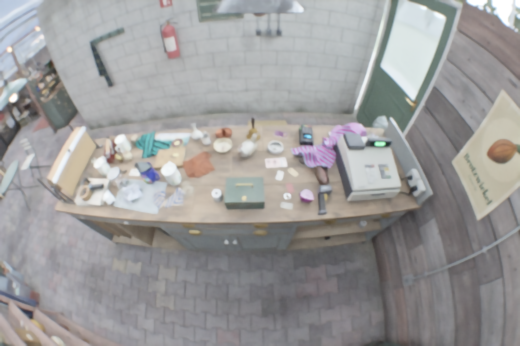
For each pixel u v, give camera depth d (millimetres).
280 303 1502
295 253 1777
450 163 836
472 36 427
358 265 1666
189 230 1234
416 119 1131
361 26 1807
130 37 1799
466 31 454
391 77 1868
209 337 1301
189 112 2923
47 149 2743
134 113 2818
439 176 939
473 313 415
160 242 1714
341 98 2759
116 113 2760
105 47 1806
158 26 1770
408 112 1677
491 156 509
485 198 550
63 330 733
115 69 2122
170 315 1395
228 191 1022
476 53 454
